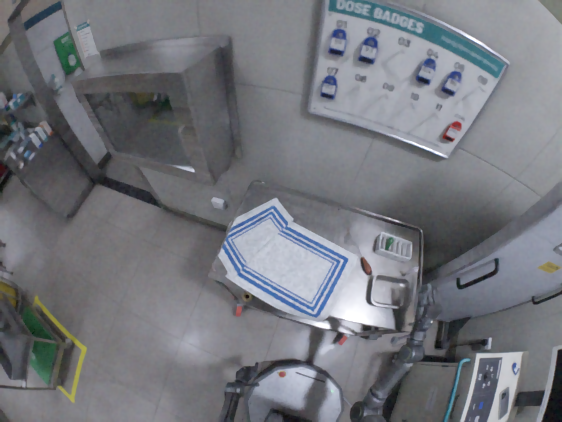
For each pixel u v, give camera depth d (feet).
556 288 1.732
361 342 4.713
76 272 4.954
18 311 3.382
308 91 2.110
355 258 2.860
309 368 3.719
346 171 2.924
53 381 2.674
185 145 2.322
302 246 2.912
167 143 3.245
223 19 1.588
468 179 2.246
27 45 1.782
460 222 2.920
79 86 1.780
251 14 1.510
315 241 2.956
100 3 1.290
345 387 4.146
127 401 3.430
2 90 2.813
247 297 4.363
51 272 4.779
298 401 3.358
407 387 3.385
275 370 3.677
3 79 2.320
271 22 1.553
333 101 2.077
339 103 2.075
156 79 1.603
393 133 2.145
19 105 2.624
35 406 2.070
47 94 3.290
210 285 5.259
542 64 0.738
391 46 1.406
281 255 2.838
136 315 4.661
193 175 2.808
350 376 4.286
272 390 3.461
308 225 3.083
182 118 1.971
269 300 2.555
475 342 3.636
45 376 2.587
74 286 4.732
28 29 1.579
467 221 2.839
